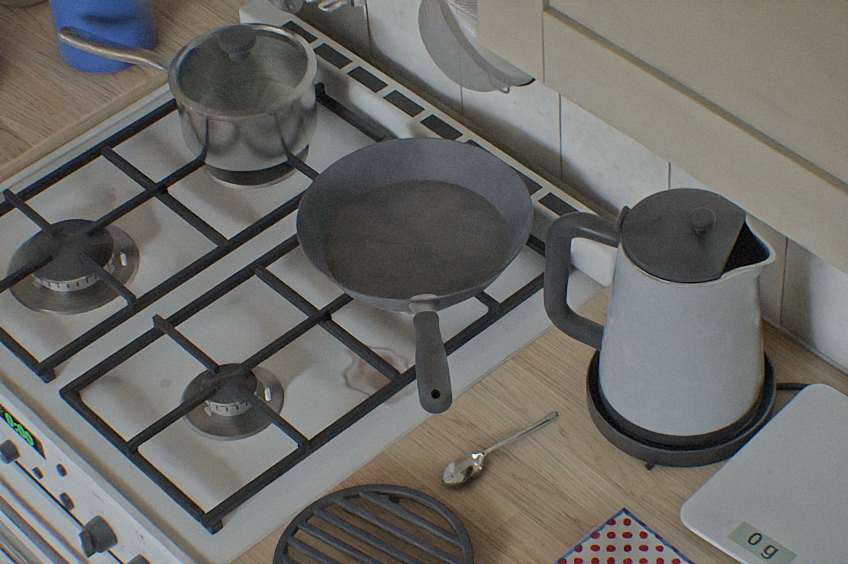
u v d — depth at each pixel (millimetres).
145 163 2334
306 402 2069
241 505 1981
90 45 2308
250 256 2220
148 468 1988
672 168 2075
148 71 2415
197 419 2056
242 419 2052
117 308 2175
